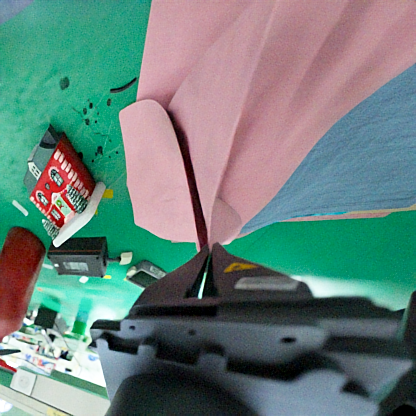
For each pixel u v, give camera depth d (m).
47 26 0.131
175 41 0.121
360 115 0.125
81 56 0.139
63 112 0.174
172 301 0.062
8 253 0.359
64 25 0.128
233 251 0.268
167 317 0.056
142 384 0.066
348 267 0.238
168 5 0.110
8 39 0.142
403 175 0.146
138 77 0.140
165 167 0.179
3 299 0.353
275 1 0.051
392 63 0.091
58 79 0.154
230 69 0.069
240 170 0.156
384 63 0.092
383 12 0.082
